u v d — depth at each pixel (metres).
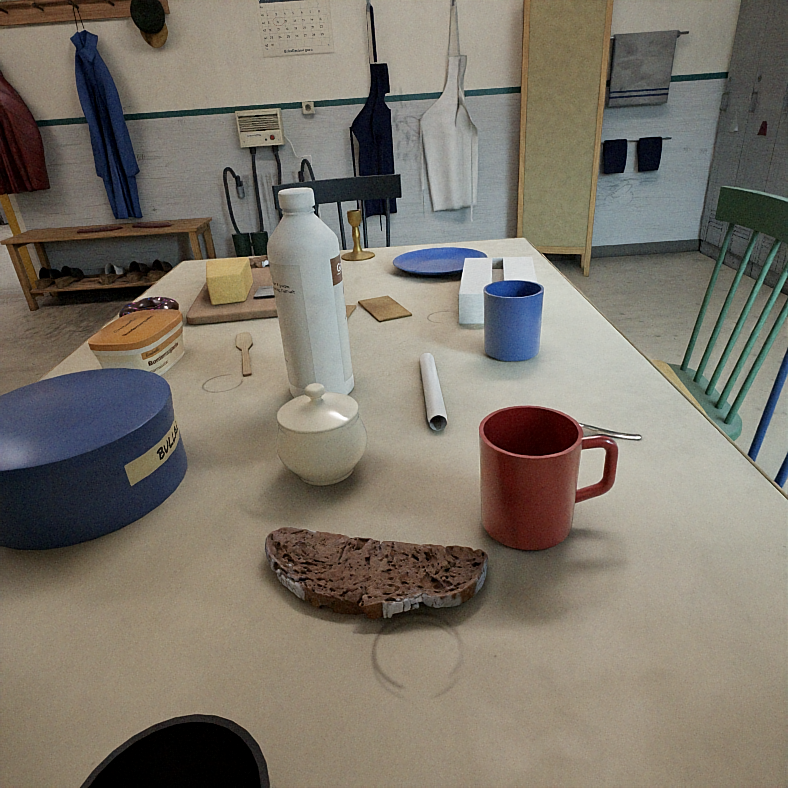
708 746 0.319
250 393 0.747
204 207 3.767
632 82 3.418
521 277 0.957
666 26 3.372
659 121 3.603
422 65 3.431
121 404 0.549
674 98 3.546
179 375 0.812
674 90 3.526
